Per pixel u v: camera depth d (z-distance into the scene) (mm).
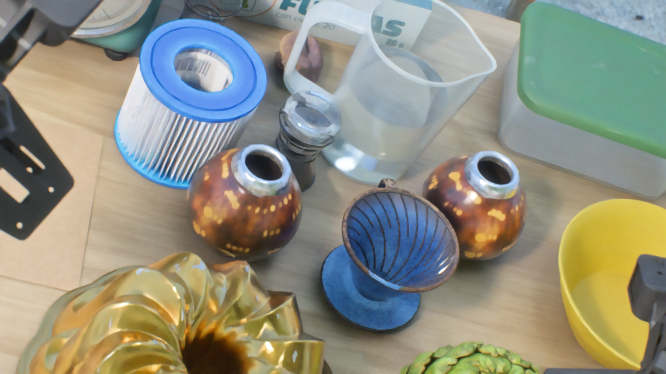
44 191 784
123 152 1315
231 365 1149
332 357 1267
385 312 1295
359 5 1443
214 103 1256
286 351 1135
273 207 1240
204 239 1258
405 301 1309
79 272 1234
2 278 1208
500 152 1468
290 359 1136
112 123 1336
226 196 1236
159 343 1104
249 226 1238
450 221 1323
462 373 1184
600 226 1392
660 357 858
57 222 1255
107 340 1107
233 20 1455
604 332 1373
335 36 1476
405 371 1226
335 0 1438
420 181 1413
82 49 1374
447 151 1446
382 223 1292
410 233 1295
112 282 1152
